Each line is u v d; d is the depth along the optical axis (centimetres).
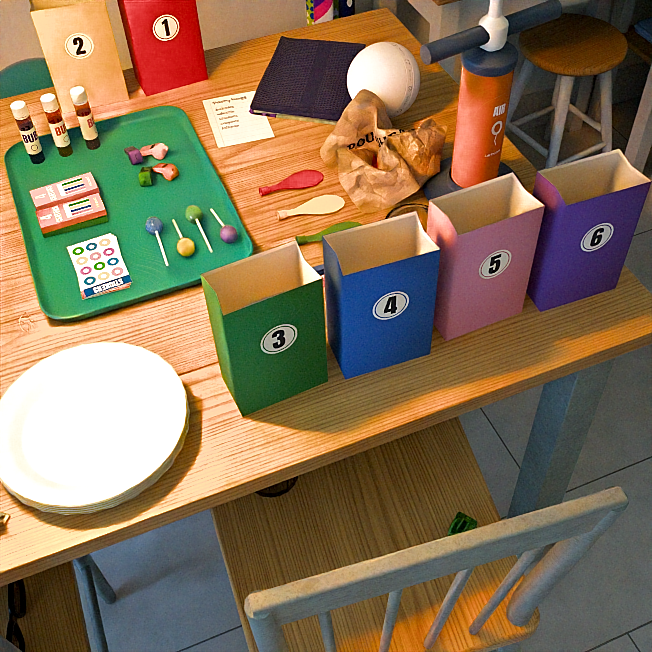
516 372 103.1
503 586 94.8
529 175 127.9
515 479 178.0
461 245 94.1
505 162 130.1
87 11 130.7
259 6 196.2
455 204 99.0
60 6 128.8
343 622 112.9
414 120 138.0
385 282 92.2
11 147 133.1
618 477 177.7
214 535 171.3
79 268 115.9
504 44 107.1
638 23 236.1
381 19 159.5
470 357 104.8
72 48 134.2
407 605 114.2
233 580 117.2
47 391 100.7
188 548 169.6
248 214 123.7
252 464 95.4
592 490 175.8
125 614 160.9
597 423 186.8
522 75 219.7
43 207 122.7
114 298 112.7
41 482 91.7
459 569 79.6
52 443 95.9
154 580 165.3
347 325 95.4
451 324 104.5
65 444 95.8
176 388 98.9
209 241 119.6
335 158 130.7
